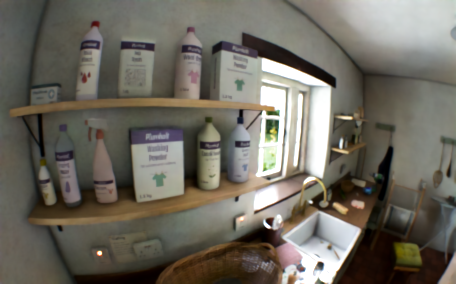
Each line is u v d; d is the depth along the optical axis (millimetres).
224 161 934
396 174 1993
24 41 202
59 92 369
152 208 528
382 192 2128
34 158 365
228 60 687
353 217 1299
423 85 1442
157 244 725
